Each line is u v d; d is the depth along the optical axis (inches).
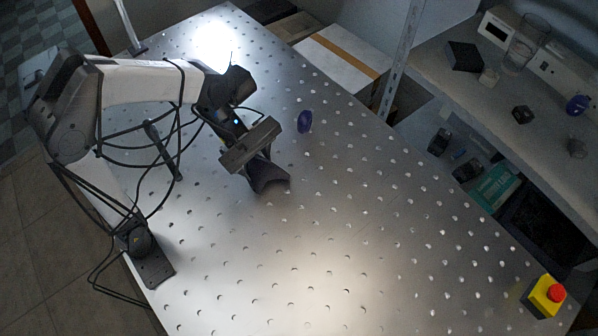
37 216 58.68
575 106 26.09
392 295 24.63
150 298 24.15
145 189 29.18
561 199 23.05
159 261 25.35
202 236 26.99
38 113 13.31
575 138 26.10
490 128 26.34
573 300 23.65
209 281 25.06
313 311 24.02
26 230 56.94
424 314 23.80
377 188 29.52
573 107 26.29
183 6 69.14
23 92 55.40
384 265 25.89
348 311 24.02
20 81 57.12
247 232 27.26
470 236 27.11
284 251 26.46
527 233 34.03
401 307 24.13
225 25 41.98
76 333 47.63
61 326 47.96
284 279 25.28
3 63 85.42
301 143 31.99
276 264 25.89
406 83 56.55
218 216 28.46
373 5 52.06
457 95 28.23
